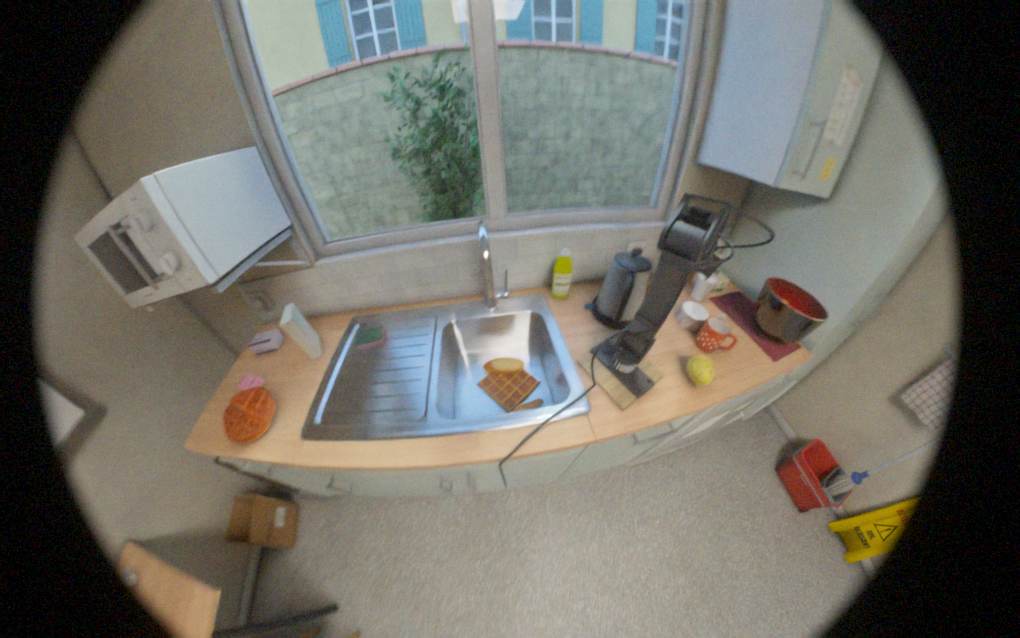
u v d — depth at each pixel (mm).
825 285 476
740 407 705
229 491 714
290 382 623
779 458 901
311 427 511
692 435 835
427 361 681
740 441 1056
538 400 698
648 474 1048
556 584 726
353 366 676
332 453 465
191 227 302
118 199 184
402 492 848
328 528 892
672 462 1069
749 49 320
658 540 793
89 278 297
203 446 425
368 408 565
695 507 864
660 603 579
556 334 723
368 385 621
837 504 462
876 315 512
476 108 554
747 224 760
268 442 469
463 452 474
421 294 882
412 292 870
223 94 345
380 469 461
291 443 474
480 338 873
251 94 391
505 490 1078
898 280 400
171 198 252
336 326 820
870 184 278
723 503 836
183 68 257
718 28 359
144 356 494
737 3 276
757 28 271
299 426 513
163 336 589
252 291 751
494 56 470
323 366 673
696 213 368
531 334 885
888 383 434
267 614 493
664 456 1104
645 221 819
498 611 654
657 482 1007
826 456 664
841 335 576
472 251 789
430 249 760
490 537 907
